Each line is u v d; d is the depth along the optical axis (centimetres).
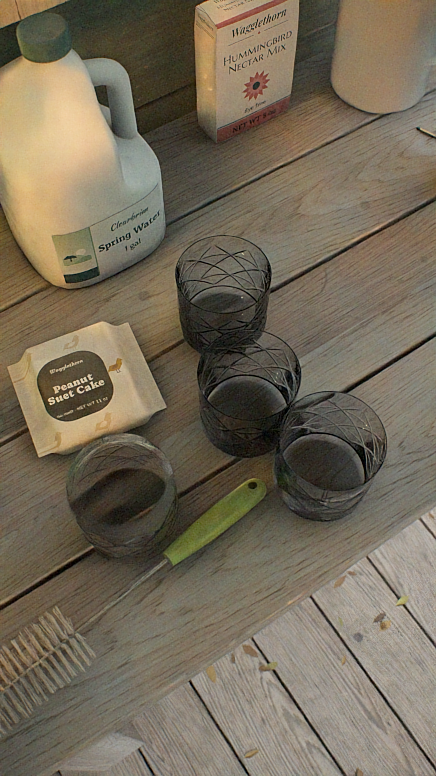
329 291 77.6
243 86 82.0
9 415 70.8
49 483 67.7
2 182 67.2
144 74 85.3
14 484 67.6
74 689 59.3
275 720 136.5
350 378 72.7
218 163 86.0
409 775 131.9
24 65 61.5
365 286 77.9
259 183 84.5
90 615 62.1
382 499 66.8
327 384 72.4
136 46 81.5
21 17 68.9
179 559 62.2
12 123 62.3
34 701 55.2
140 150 72.5
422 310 76.5
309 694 138.6
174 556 62.1
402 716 136.7
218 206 82.9
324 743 134.7
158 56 84.5
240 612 62.2
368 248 80.2
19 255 79.8
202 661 60.4
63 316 76.1
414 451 69.0
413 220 82.1
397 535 153.0
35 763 56.7
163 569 63.9
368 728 135.7
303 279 78.3
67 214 67.1
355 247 80.3
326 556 64.4
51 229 68.5
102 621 61.8
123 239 74.0
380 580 148.7
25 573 63.8
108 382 68.7
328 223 81.8
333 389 72.2
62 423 66.9
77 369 69.4
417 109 90.3
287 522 65.9
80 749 57.5
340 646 142.7
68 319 75.9
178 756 133.6
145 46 82.3
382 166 85.8
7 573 63.8
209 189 84.1
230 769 132.5
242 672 140.5
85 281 76.3
